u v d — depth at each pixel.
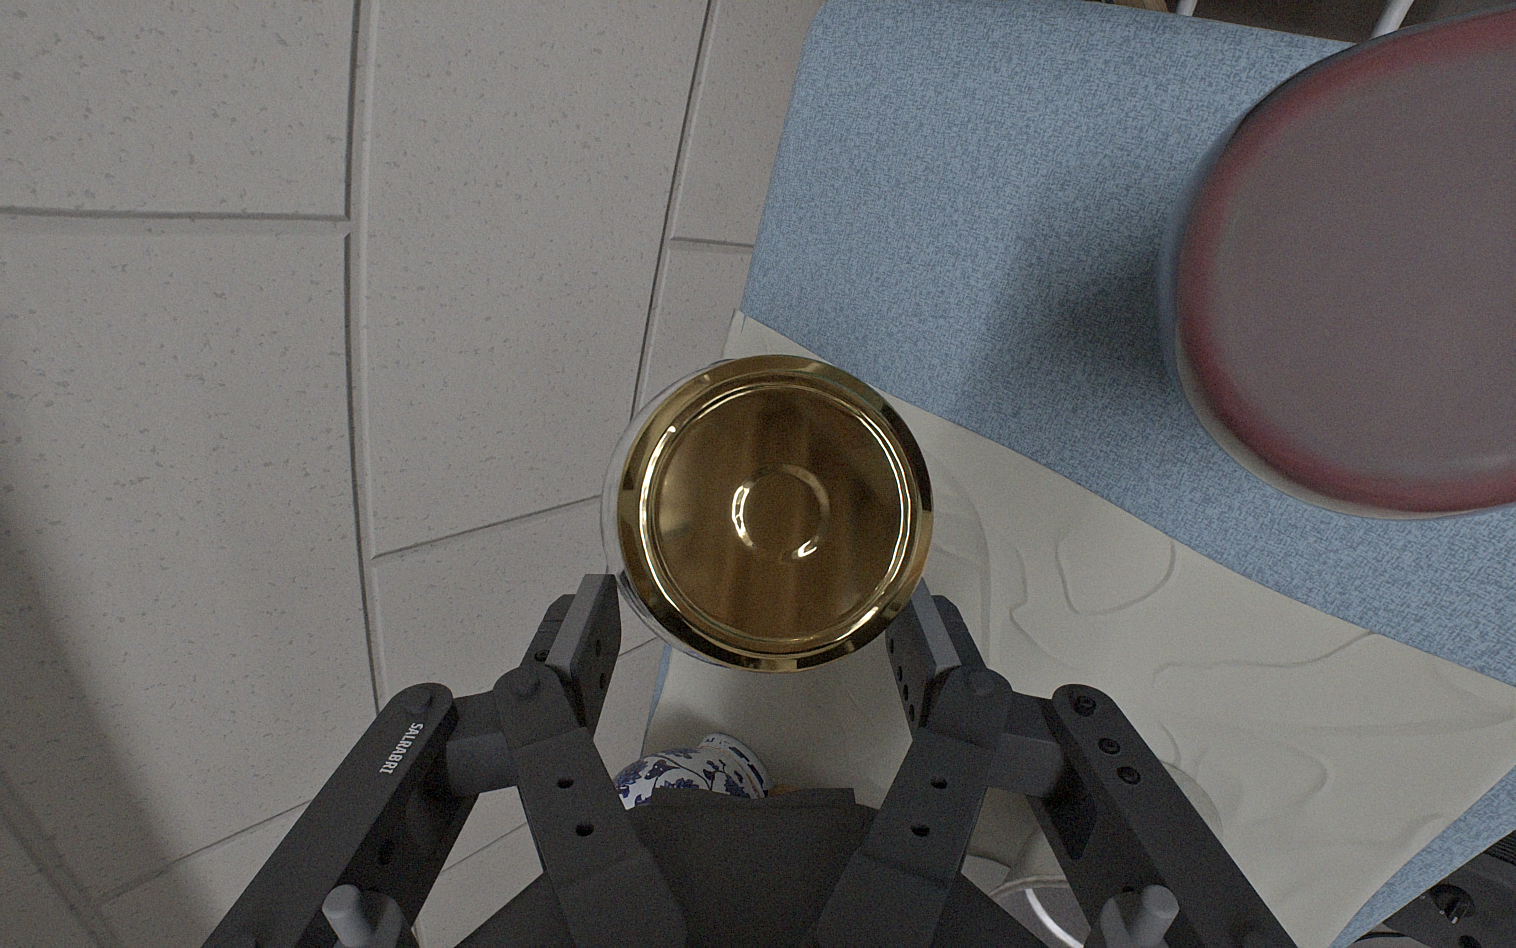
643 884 0.070
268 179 0.246
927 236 0.245
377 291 0.306
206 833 0.359
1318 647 0.183
